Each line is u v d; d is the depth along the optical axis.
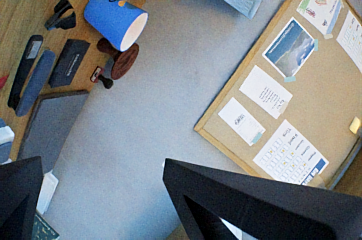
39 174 0.078
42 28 0.348
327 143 0.620
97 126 0.757
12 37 0.285
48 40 0.386
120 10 0.404
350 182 0.569
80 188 0.819
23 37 0.314
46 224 0.556
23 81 0.376
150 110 0.714
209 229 0.073
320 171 0.639
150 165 0.747
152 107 0.711
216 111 0.667
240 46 0.633
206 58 0.657
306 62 0.593
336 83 0.584
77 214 0.849
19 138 0.479
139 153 0.746
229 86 0.642
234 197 0.057
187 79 0.677
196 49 0.657
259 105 0.641
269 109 0.637
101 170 0.785
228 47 0.640
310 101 0.611
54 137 0.618
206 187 0.069
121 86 0.717
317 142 0.627
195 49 0.657
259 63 0.621
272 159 0.661
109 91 0.727
